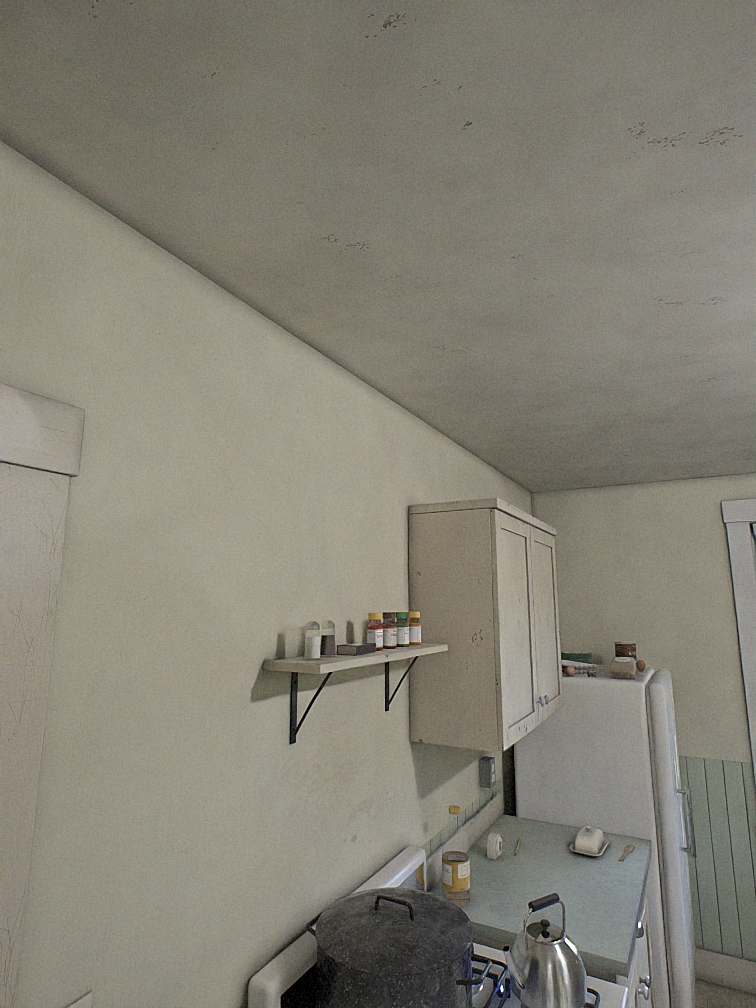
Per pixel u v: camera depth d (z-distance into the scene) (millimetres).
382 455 1912
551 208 1035
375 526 1826
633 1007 1783
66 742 891
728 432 2385
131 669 1003
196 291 1223
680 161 925
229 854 1165
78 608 927
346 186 980
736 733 2970
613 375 1791
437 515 1986
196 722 1120
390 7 686
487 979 1513
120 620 993
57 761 876
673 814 2314
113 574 989
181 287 1186
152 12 692
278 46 734
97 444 984
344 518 1667
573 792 2491
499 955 1617
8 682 808
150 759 1021
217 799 1150
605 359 1673
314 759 1441
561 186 980
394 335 1524
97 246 1018
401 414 2071
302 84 788
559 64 758
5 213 880
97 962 903
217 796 1150
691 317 1428
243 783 1217
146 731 1019
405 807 1837
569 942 1405
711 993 2763
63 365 942
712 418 2205
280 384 1454
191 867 1079
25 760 819
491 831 2390
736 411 2125
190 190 990
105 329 1018
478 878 1981
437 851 1985
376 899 1267
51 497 886
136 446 1054
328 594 1560
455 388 1899
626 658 2733
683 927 2239
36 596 852
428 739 1870
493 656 1814
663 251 1161
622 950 1570
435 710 1875
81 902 890
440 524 1975
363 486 1781
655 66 761
